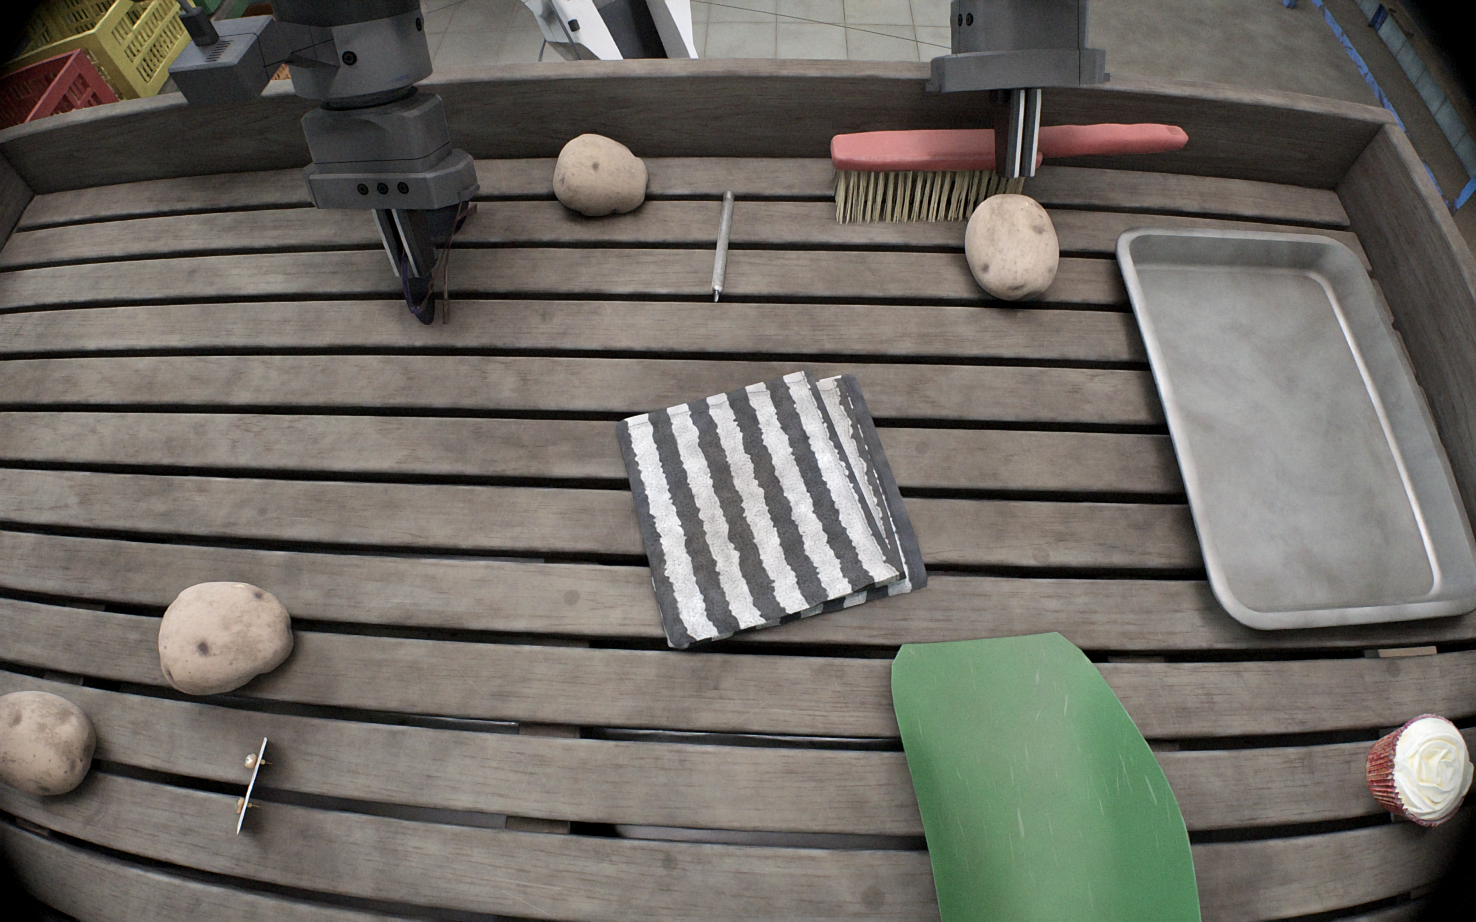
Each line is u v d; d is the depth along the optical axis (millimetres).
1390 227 533
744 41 1982
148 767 411
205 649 396
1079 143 528
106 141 607
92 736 401
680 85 566
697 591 436
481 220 599
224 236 607
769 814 396
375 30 391
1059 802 381
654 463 476
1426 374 501
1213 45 1967
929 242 574
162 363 547
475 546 472
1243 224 578
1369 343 505
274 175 639
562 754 413
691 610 429
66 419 527
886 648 445
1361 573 440
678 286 561
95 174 645
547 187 614
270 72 325
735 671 431
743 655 436
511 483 507
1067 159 610
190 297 581
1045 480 480
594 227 591
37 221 638
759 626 438
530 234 590
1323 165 582
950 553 459
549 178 618
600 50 786
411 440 508
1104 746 380
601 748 414
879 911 372
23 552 477
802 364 526
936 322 539
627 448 484
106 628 450
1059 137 528
